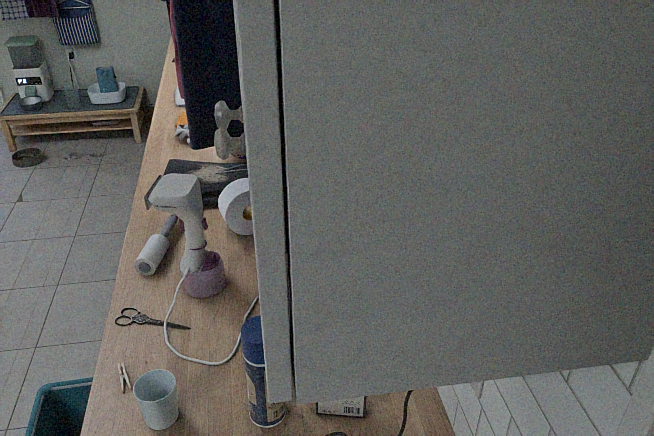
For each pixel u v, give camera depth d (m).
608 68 0.312
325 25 0.276
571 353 0.440
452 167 0.331
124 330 1.235
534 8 0.288
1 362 2.361
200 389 1.106
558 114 0.323
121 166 3.740
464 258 0.370
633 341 0.443
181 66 1.640
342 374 0.412
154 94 4.272
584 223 0.370
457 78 0.301
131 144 4.001
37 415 1.312
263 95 0.292
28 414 2.152
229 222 1.482
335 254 0.352
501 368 0.436
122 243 3.043
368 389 0.425
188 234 1.260
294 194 0.324
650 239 0.387
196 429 1.032
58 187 3.518
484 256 0.372
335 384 0.416
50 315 2.591
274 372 0.402
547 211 0.360
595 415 0.580
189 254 1.287
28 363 2.357
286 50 0.279
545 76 0.309
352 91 0.296
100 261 2.915
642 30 0.303
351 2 0.272
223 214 1.481
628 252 0.390
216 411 1.064
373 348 0.402
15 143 3.909
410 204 0.340
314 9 0.271
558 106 0.320
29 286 2.755
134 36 4.028
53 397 1.383
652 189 0.364
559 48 0.301
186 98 1.692
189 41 1.603
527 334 0.420
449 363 0.424
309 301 0.369
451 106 0.310
